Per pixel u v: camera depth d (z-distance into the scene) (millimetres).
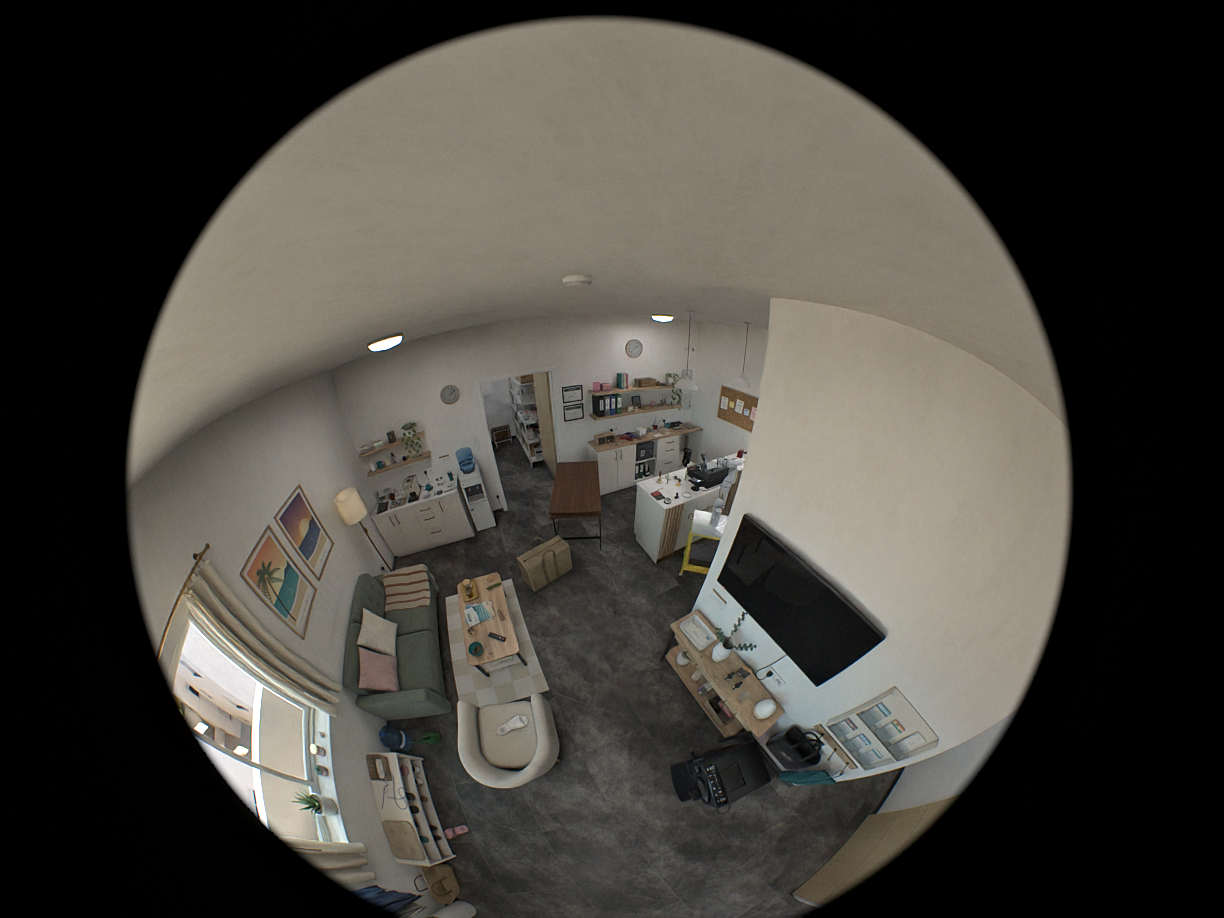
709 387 4364
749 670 1334
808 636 932
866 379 568
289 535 1162
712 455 4810
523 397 5000
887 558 599
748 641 1435
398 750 1191
